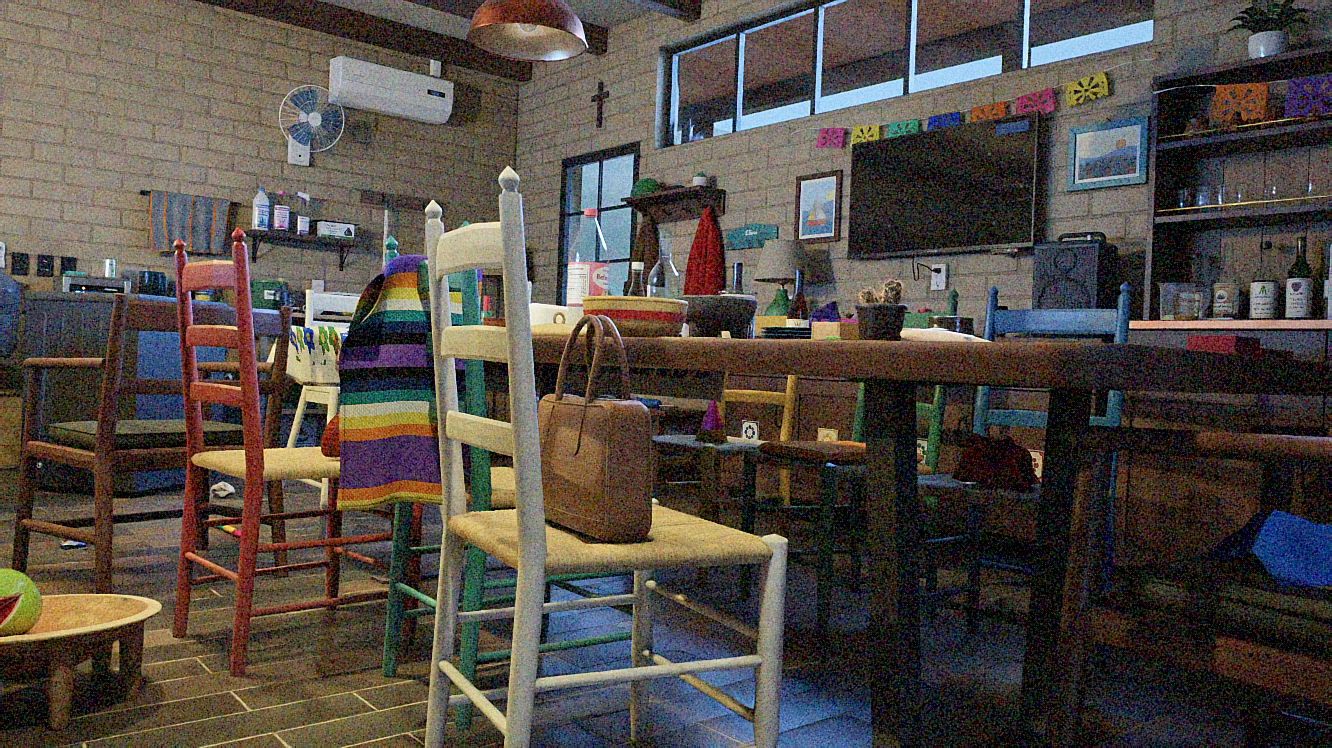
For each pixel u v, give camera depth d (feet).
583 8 19.839
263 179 19.945
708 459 10.184
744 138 17.670
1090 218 12.682
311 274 20.648
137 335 14.255
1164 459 10.360
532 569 4.260
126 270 18.374
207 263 7.075
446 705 5.312
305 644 7.670
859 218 15.264
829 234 16.024
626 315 6.384
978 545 8.723
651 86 19.780
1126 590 4.693
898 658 5.156
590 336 5.224
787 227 16.796
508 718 4.269
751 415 15.251
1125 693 7.275
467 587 6.083
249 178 19.769
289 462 7.517
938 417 9.231
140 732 5.795
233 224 19.596
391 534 7.634
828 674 7.463
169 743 5.655
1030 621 6.356
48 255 17.523
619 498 4.636
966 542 13.570
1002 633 8.846
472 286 6.001
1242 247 11.212
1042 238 13.179
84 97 17.836
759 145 17.370
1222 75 10.867
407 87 21.197
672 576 10.671
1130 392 10.654
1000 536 13.535
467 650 6.061
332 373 9.611
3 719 5.893
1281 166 10.922
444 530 5.302
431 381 6.446
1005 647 8.392
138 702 6.276
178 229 18.698
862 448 9.170
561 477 4.910
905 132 14.827
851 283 15.679
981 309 13.865
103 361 8.574
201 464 7.572
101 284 16.922
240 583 6.868
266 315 9.580
